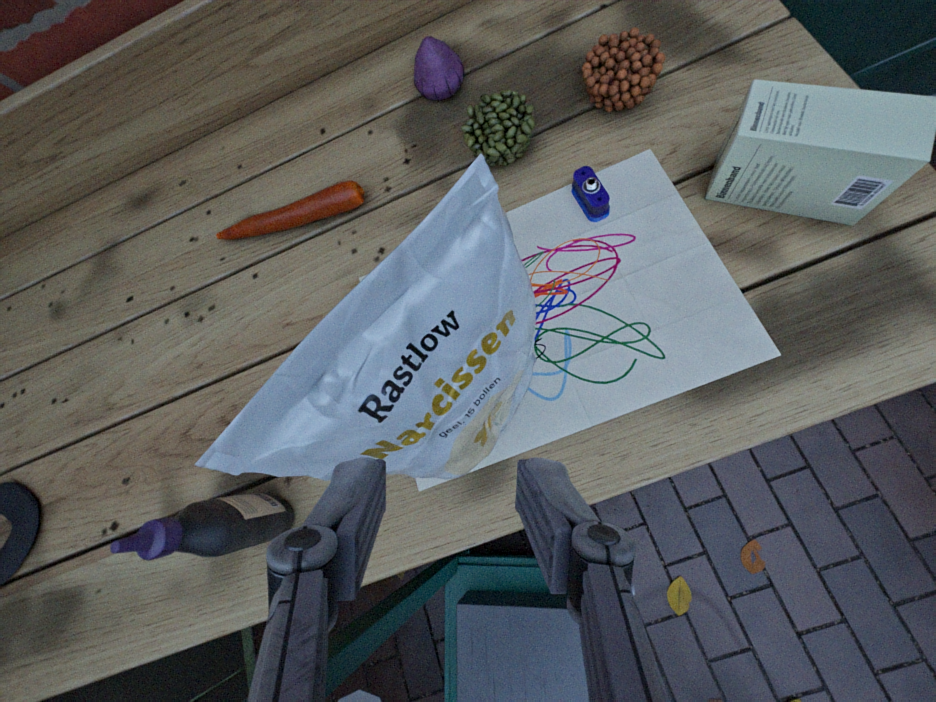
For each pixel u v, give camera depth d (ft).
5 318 1.625
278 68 1.519
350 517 0.276
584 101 1.311
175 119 1.559
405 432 0.601
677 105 1.236
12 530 1.318
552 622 2.677
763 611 3.117
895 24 2.870
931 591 2.946
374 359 0.520
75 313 1.549
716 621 3.162
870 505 3.148
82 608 1.217
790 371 0.982
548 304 1.155
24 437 1.441
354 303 0.481
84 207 1.701
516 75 1.398
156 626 1.153
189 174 1.617
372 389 0.521
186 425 1.309
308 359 0.483
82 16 1.290
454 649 3.052
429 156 1.386
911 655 2.876
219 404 1.303
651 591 3.304
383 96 1.505
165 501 1.252
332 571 0.242
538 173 1.277
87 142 1.530
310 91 1.595
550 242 1.204
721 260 1.086
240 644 3.761
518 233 1.234
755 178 1.010
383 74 1.535
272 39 1.430
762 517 3.276
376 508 0.328
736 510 3.326
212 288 1.437
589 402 1.061
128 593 1.198
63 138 1.491
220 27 1.351
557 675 2.594
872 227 1.028
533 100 1.355
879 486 3.167
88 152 1.562
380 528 1.092
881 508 3.129
